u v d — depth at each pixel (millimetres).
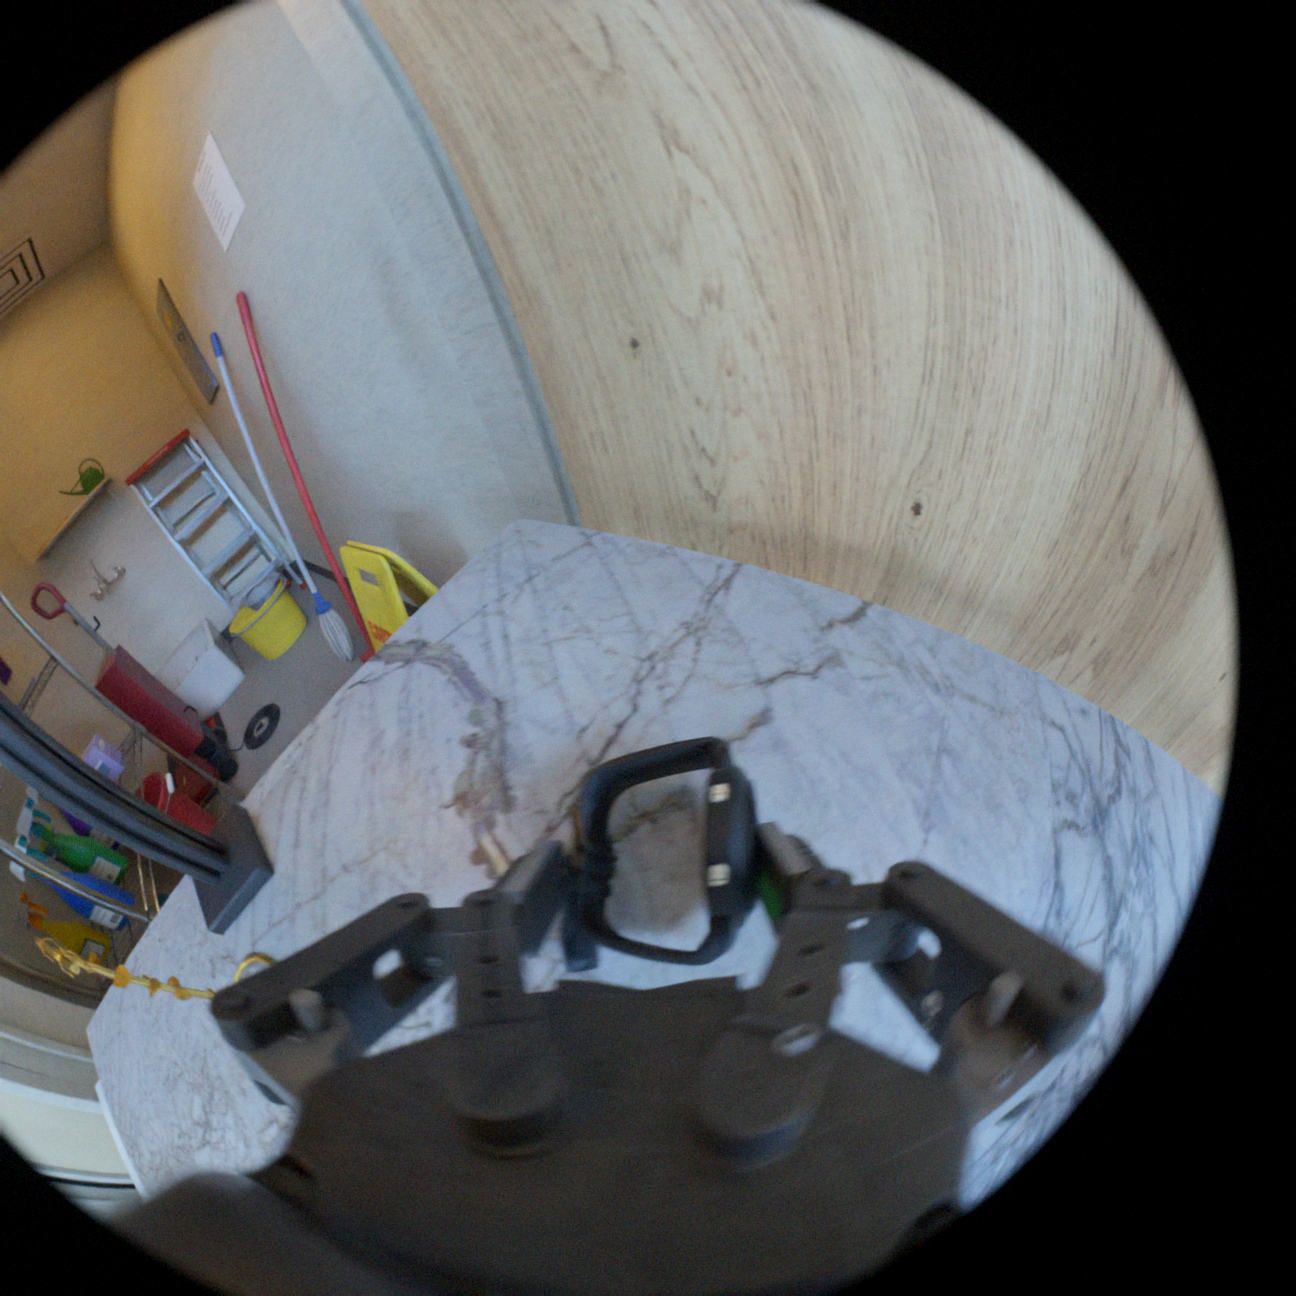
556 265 178
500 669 211
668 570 219
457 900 138
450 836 157
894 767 109
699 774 141
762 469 217
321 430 862
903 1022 51
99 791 105
